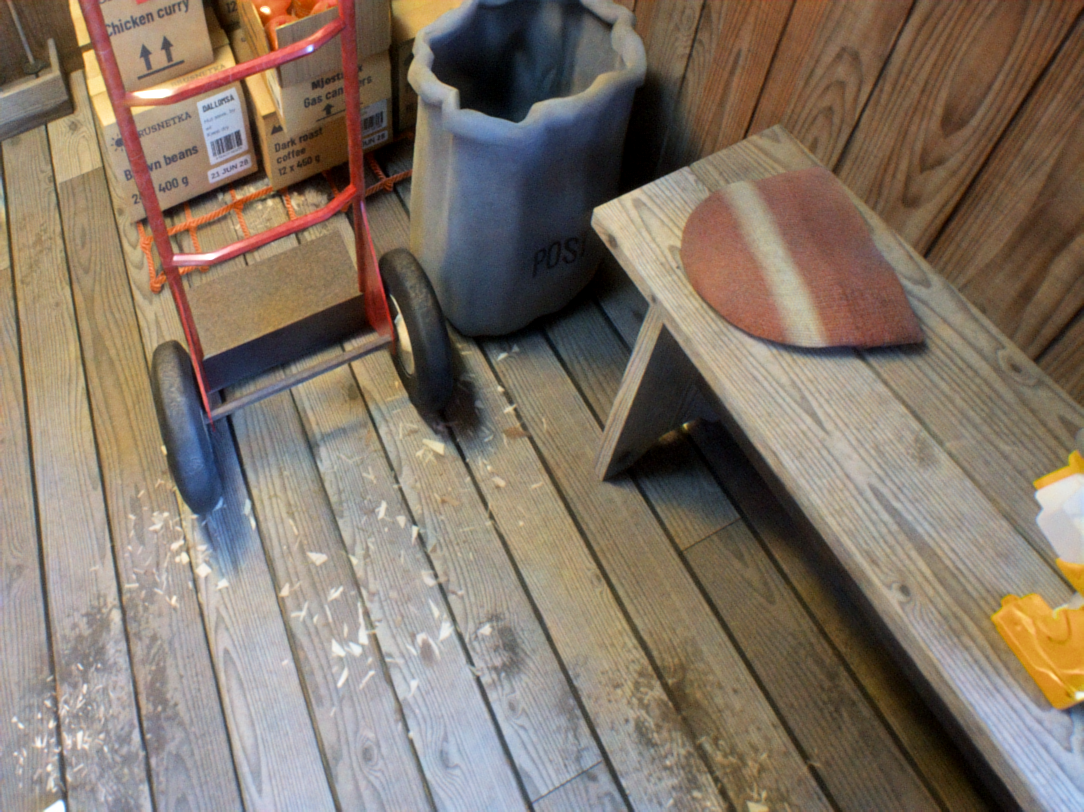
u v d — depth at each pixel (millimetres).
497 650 1137
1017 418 799
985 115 842
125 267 1672
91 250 1701
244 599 1223
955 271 929
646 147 1440
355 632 1175
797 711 1050
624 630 1133
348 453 1348
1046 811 615
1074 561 604
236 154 1694
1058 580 708
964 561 726
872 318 853
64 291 1641
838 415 823
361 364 1451
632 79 1145
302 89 1459
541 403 1361
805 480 787
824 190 956
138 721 1142
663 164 1413
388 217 1657
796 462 799
